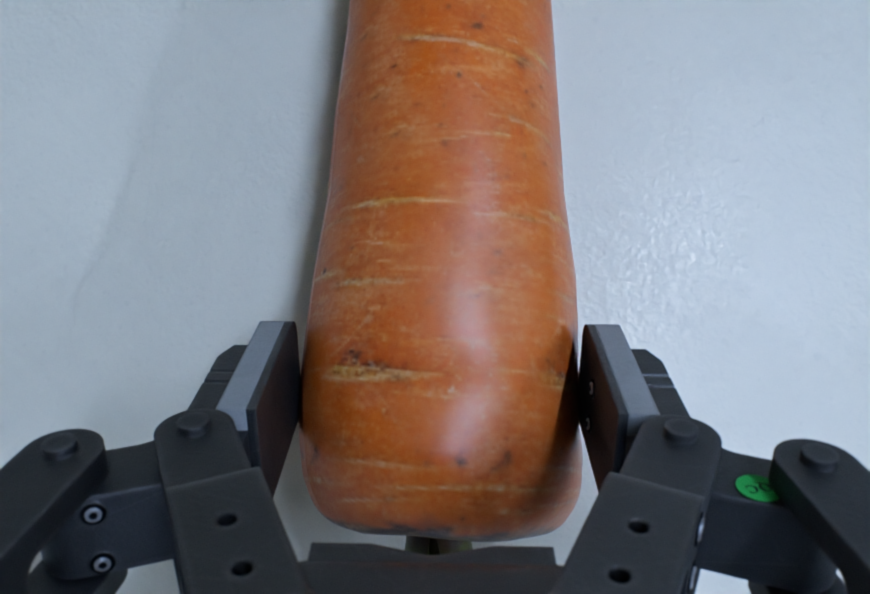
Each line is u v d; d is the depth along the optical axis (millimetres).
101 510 118
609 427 137
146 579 202
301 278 210
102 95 221
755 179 207
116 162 218
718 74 211
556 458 151
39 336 213
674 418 123
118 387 209
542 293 156
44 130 221
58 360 211
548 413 151
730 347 201
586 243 207
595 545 92
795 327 201
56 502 109
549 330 155
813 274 202
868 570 96
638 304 204
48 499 109
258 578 88
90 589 120
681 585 91
